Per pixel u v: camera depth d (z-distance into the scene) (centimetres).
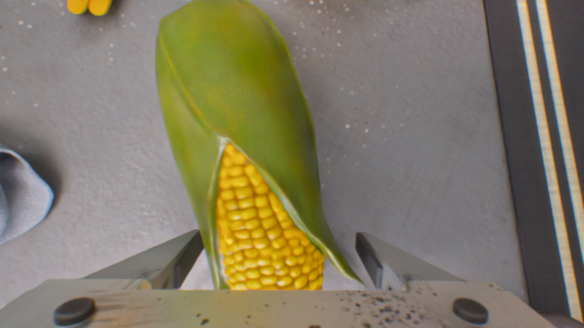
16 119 15.4
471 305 5.9
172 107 10.9
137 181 15.4
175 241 11.5
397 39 17.7
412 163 16.6
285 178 10.3
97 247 14.8
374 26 17.8
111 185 15.3
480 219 16.5
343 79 17.1
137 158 15.6
